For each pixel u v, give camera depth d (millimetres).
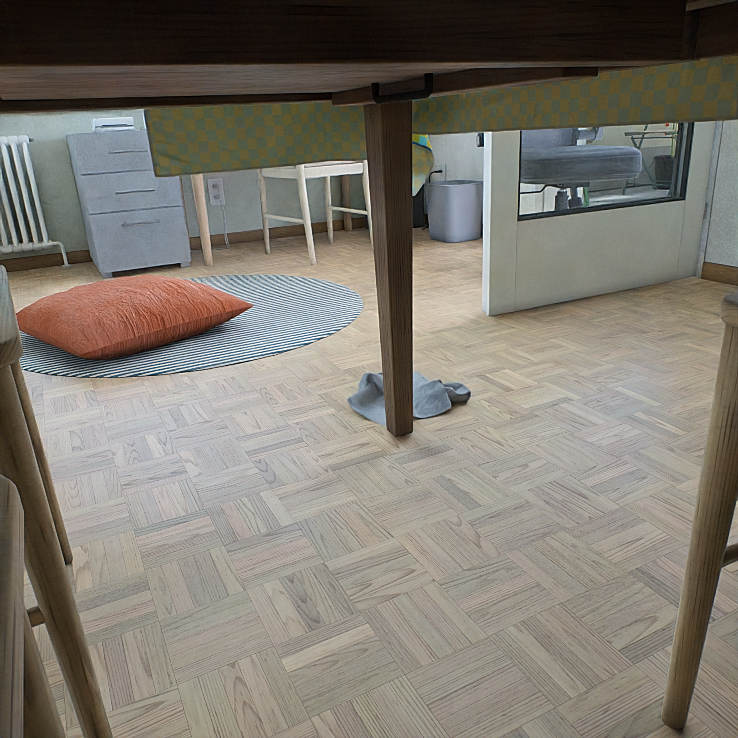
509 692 718
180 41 356
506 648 778
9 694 181
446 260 2987
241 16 366
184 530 1046
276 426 1397
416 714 698
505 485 1125
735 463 547
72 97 745
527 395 1485
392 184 1128
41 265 3330
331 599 875
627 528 991
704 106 695
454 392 1448
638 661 750
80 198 3169
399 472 1185
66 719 714
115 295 1923
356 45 401
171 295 1971
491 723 682
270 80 647
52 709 333
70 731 700
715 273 2365
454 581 896
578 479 1131
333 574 924
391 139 1101
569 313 2085
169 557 981
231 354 1851
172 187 2984
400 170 1127
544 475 1150
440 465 1202
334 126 1186
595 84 821
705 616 609
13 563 238
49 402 1593
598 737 661
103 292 1967
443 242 3441
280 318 2181
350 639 805
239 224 3747
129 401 1573
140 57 350
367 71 600
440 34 425
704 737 655
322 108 1169
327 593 887
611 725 673
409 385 1283
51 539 561
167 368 1766
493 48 445
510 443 1270
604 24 482
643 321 1966
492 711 696
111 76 526
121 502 1136
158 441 1357
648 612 822
